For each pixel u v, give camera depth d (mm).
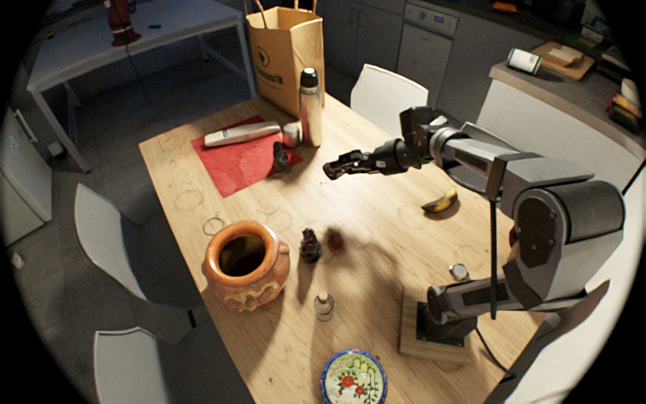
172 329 1229
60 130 1688
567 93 880
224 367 750
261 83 1090
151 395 553
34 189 1542
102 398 414
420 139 473
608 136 771
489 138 911
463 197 792
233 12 2039
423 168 877
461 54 1803
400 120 560
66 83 2446
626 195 758
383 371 474
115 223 900
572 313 532
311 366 513
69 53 1708
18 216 1450
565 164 258
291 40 861
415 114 516
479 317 563
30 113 1816
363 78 1297
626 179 764
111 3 1533
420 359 514
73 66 1527
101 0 1580
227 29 3856
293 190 824
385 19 2168
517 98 980
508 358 502
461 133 430
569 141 889
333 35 2764
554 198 209
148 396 541
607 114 797
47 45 1972
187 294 887
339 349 533
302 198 802
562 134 900
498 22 1495
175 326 1239
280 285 561
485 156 320
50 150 2008
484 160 321
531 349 592
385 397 446
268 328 563
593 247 201
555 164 260
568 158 915
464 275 622
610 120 773
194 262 669
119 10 1580
